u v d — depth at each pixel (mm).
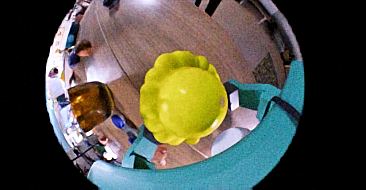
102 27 101
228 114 92
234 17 559
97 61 120
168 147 127
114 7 85
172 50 89
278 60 475
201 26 76
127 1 79
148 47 93
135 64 102
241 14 511
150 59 96
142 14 83
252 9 402
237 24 578
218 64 83
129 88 112
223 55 79
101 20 98
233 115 91
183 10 74
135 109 119
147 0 76
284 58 356
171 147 125
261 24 441
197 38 81
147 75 51
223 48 77
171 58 52
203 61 64
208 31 76
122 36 97
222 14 589
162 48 91
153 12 81
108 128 167
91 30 110
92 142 694
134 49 97
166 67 51
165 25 83
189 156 125
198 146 113
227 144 72
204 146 111
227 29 632
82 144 554
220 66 83
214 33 75
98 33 106
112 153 241
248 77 77
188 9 72
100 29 103
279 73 510
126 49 100
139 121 123
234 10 522
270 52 513
